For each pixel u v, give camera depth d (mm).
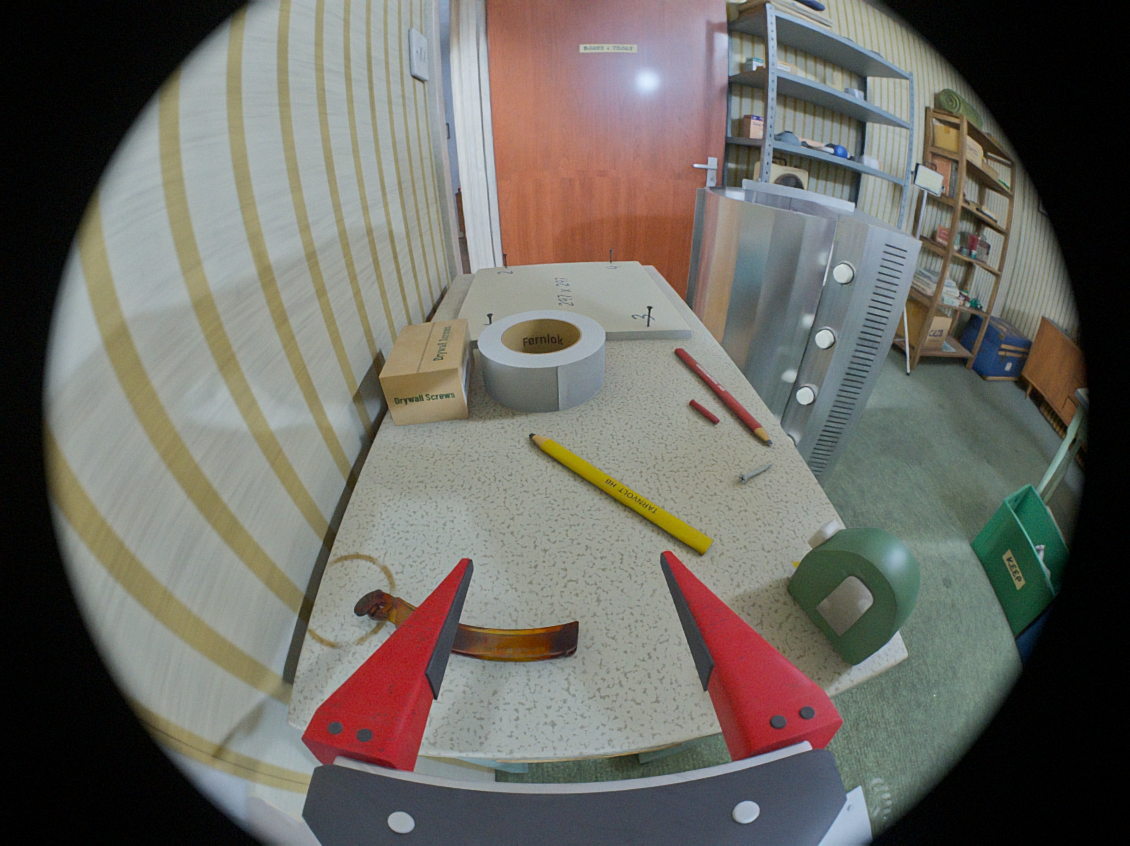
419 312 555
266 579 192
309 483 260
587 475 291
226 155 144
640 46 1171
